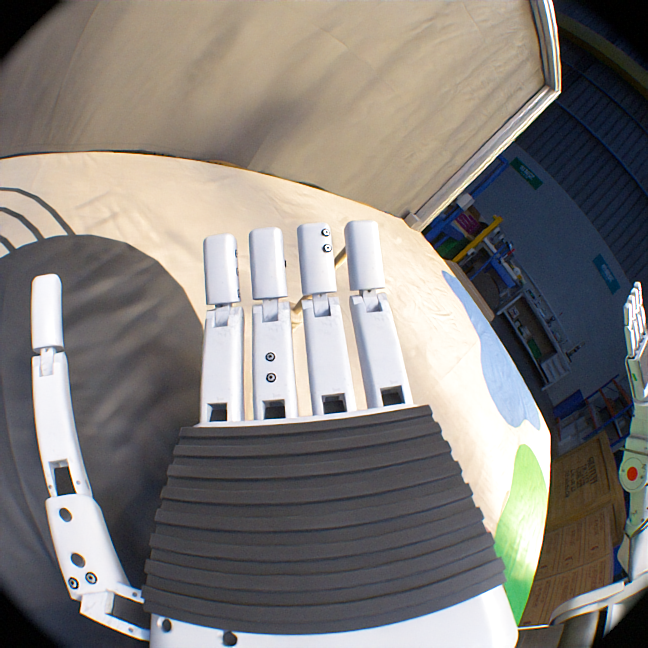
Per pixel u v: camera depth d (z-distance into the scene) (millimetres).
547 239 4586
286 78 281
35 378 57
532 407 618
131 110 204
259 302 243
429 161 612
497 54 308
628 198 2907
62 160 171
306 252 110
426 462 60
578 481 1594
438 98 411
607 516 849
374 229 111
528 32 226
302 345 243
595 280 3905
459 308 618
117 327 149
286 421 79
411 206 786
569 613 127
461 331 530
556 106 3494
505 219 5185
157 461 122
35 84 75
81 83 122
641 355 207
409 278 510
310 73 283
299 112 342
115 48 114
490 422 386
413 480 55
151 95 204
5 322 89
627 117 2017
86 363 123
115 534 81
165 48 157
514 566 213
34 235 125
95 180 193
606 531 737
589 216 3826
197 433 70
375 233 111
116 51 118
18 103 74
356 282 112
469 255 2938
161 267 197
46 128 134
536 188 4493
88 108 156
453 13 208
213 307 209
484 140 605
